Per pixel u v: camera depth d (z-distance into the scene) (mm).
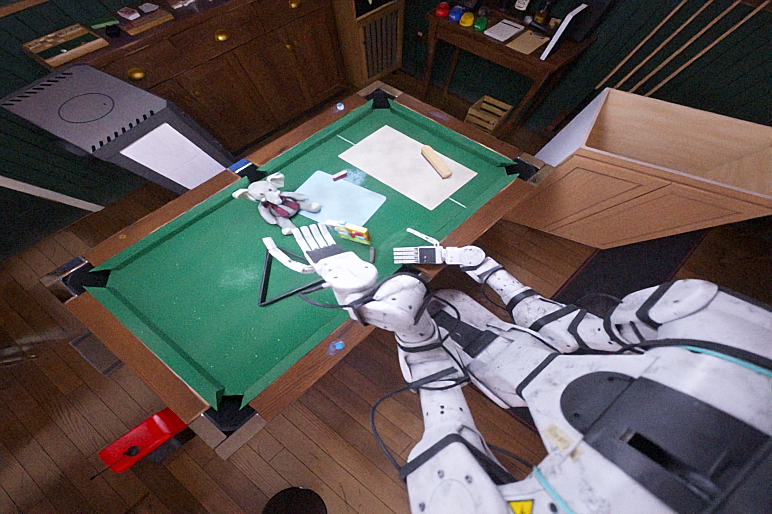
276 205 817
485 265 659
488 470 256
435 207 933
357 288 314
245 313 796
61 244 1678
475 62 1845
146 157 911
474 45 1415
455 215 922
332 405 1369
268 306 804
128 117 843
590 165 961
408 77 2251
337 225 698
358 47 1765
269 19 1340
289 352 757
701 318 252
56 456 1282
